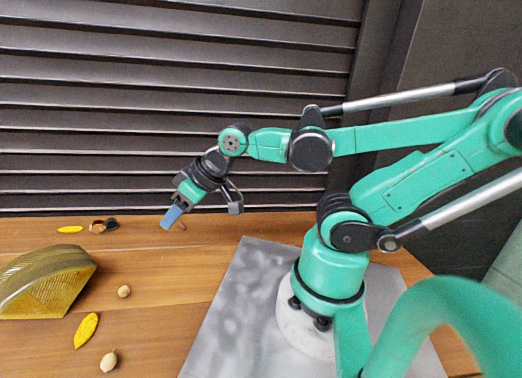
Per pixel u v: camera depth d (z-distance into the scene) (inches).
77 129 26.55
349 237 11.23
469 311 3.85
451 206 9.22
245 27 24.92
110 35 23.60
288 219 28.23
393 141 11.01
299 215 29.23
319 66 27.54
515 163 32.05
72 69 24.36
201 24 24.27
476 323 3.62
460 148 9.61
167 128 28.11
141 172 29.58
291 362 13.52
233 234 24.90
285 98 28.57
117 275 19.01
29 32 22.65
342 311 12.76
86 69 24.53
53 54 23.31
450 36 23.94
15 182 28.40
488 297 3.90
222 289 17.85
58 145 27.34
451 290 4.51
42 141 26.95
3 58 23.23
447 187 10.49
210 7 23.45
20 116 25.54
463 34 24.03
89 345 14.11
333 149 11.08
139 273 19.34
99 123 26.87
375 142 11.22
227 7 23.57
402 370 7.27
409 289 6.32
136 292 17.66
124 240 22.98
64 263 15.25
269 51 26.20
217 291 17.68
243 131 11.82
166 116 27.54
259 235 25.01
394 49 25.81
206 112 27.47
